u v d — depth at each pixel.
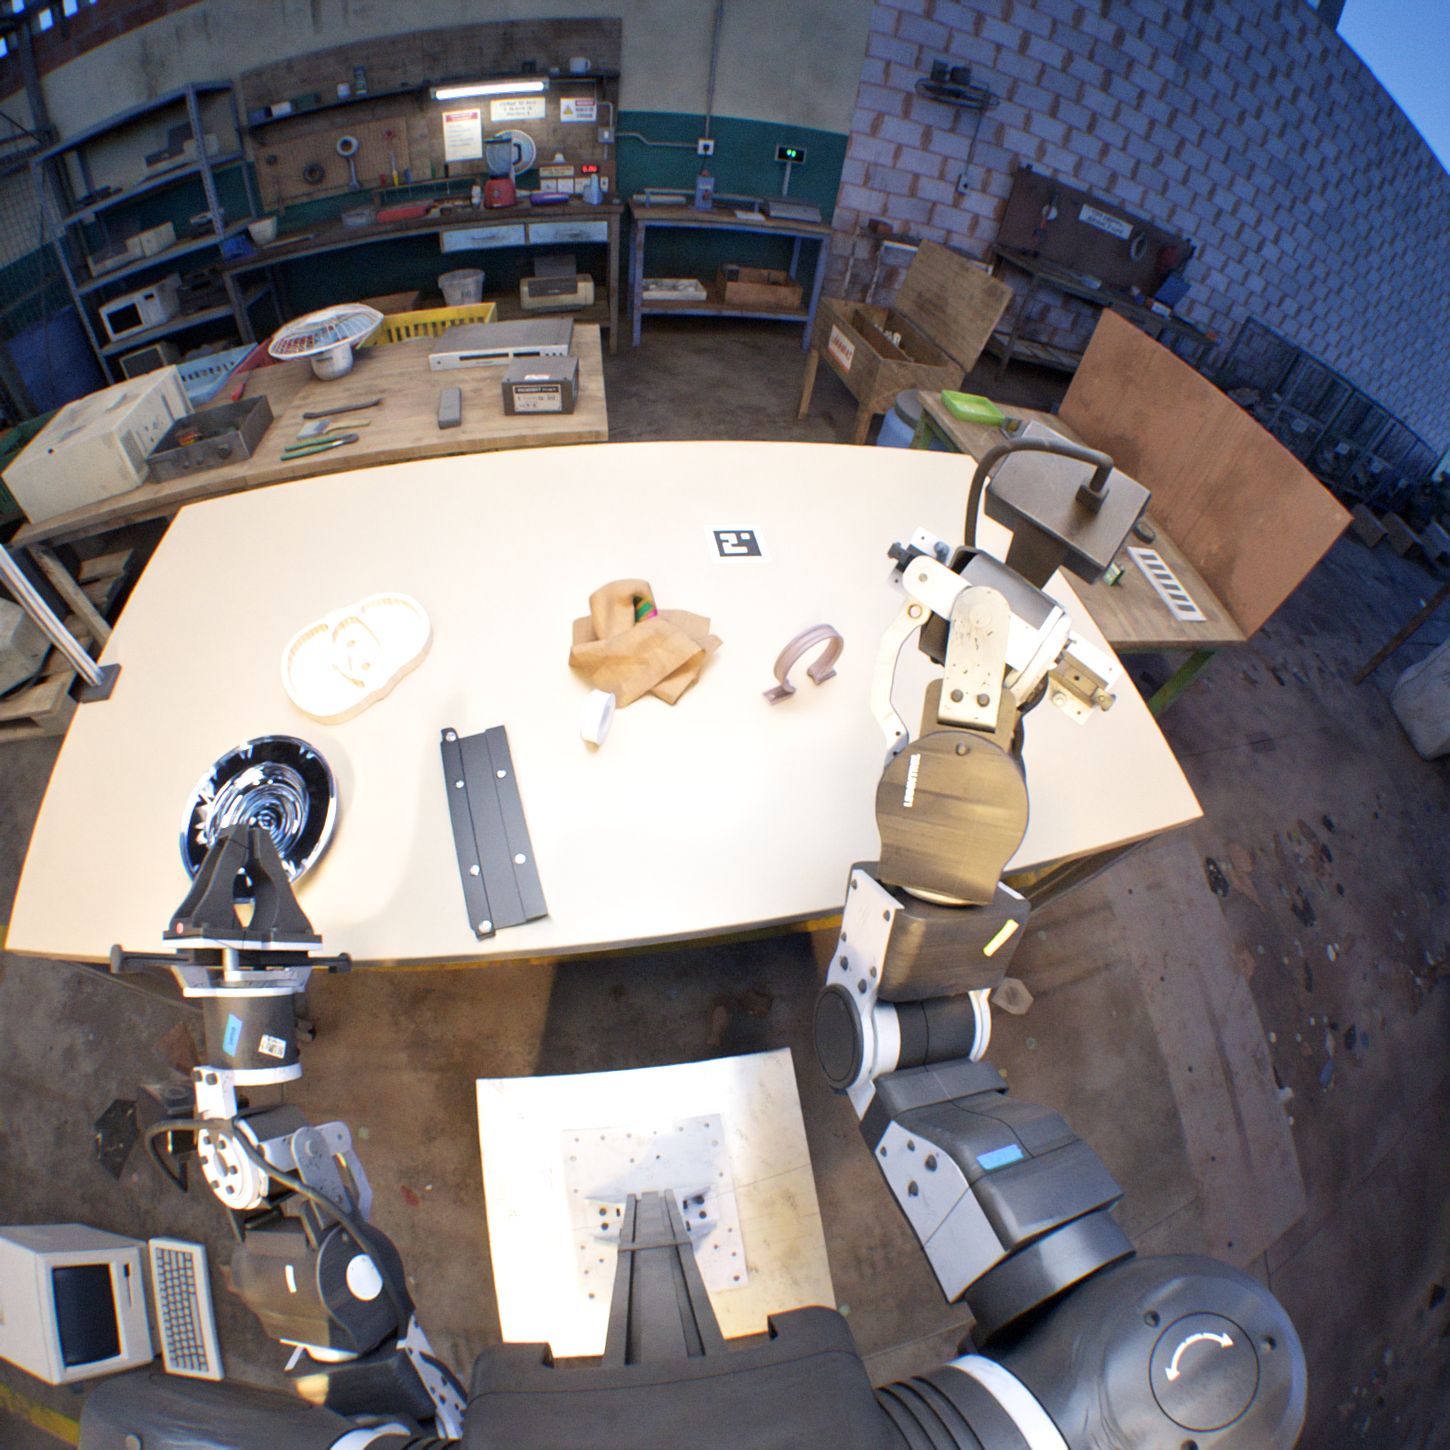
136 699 0.615
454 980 1.220
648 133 2.457
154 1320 0.604
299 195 2.246
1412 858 1.597
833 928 1.372
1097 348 1.279
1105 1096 1.144
